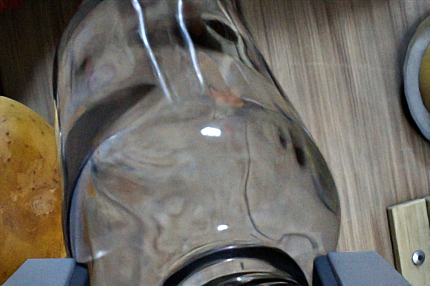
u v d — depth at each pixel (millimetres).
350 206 475
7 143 348
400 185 487
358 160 476
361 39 477
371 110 480
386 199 484
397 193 487
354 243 476
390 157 485
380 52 482
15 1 381
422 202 485
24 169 351
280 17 458
